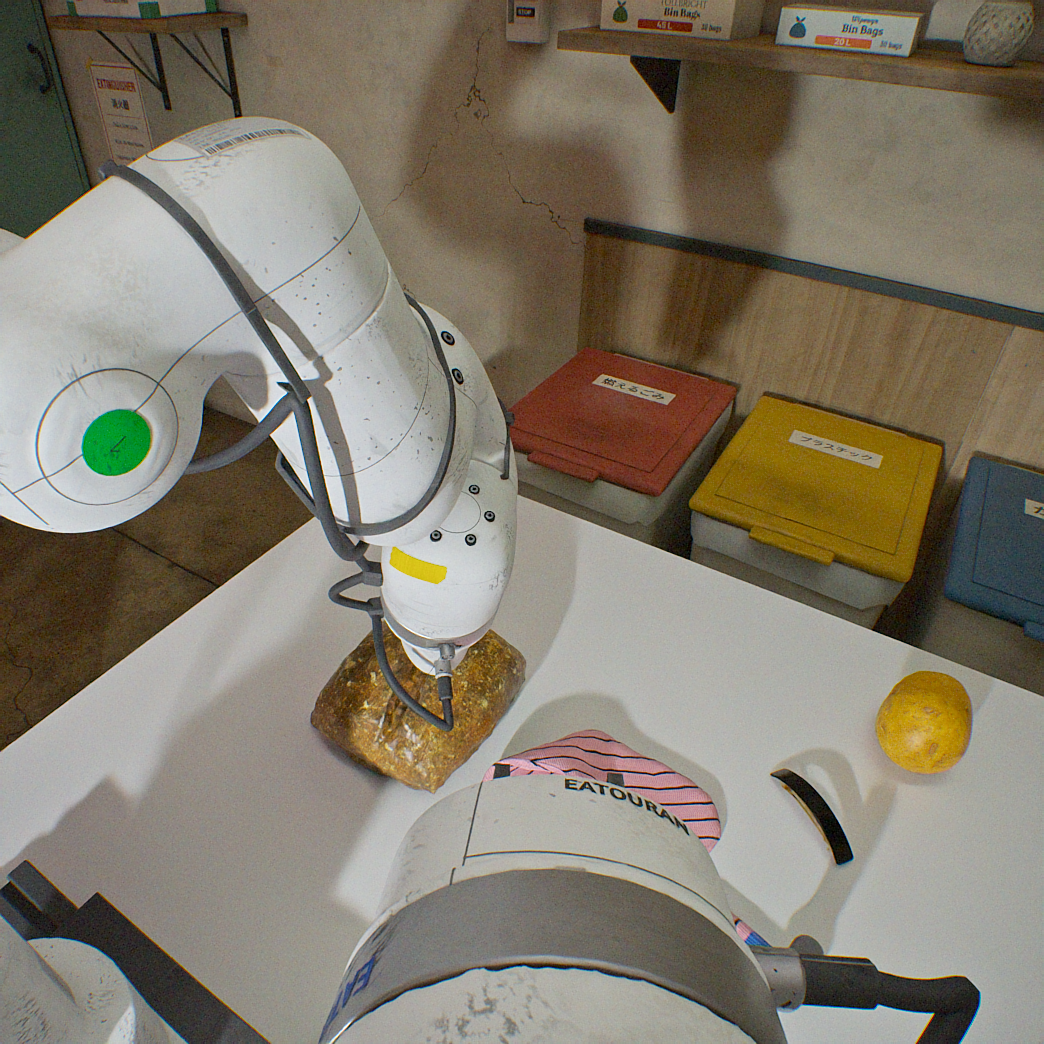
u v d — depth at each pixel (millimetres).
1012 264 1118
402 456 318
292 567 819
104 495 221
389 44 1467
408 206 1655
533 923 105
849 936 518
